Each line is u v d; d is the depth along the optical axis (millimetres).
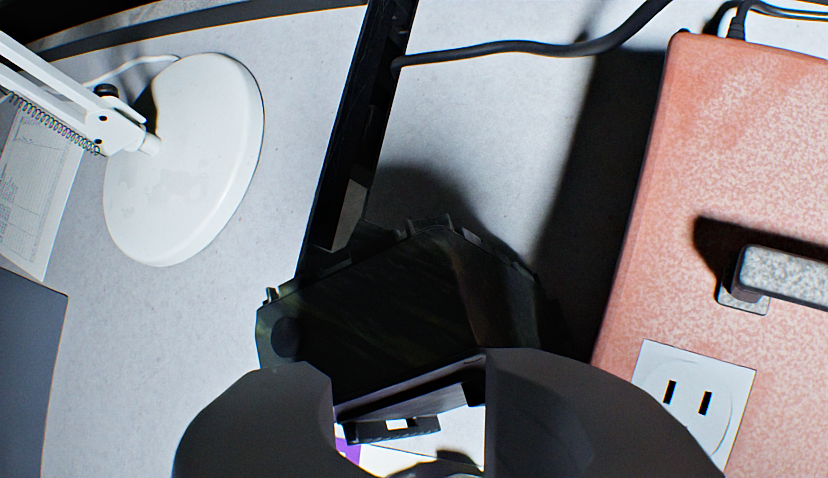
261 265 419
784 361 160
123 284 496
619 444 79
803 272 138
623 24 253
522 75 356
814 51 269
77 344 514
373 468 337
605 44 273
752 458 158
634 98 318
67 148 614
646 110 313
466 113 368
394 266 196
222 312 427
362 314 198
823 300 133
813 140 170
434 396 215
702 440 167
